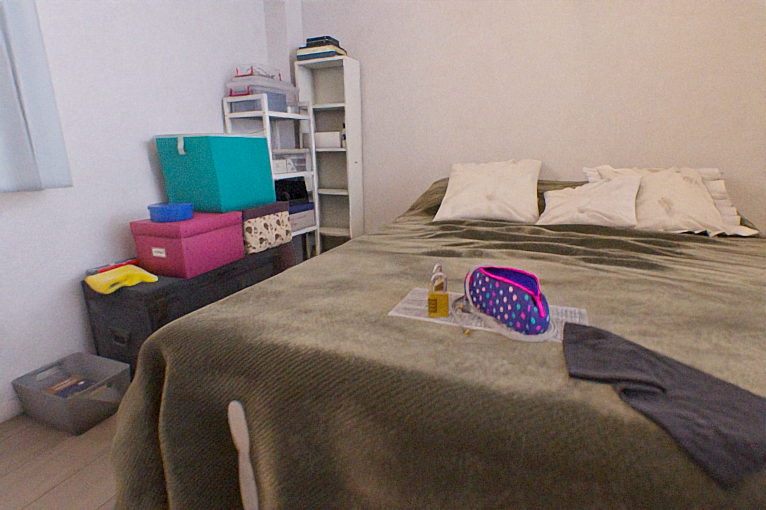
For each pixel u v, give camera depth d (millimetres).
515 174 1918
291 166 2354
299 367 660
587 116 2037
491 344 697
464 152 2332
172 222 1536
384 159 2548
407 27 2298
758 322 763
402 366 620
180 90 1971
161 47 1859
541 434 504
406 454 575
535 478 504
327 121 2628
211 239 1633
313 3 2497
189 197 1791
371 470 615
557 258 1200
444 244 1418
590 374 585
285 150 2255
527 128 2165
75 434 1338
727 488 427
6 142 1202
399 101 2419
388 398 588
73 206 1574
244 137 1820
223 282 1727
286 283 1035
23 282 1444
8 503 1087
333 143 2460
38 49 1252
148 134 1836
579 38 1973
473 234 1512
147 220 1592
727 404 521
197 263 1572
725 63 1774
